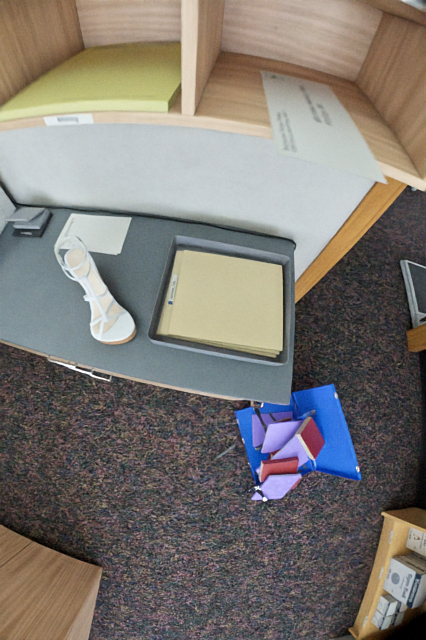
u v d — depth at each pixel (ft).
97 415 3.907
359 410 3.835
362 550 2.742
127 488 3.435
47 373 4.174
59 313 2.040
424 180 0.556
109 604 2.524
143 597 2.617
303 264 2.687
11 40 0.591
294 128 0.612
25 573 2.004
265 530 3.104
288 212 2.050
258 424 3.806
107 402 3.997
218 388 1.798
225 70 0.822
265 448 3.275
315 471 3.463
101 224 2.415
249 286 2.035
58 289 2.132
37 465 3.518
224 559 2.921
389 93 0.658
